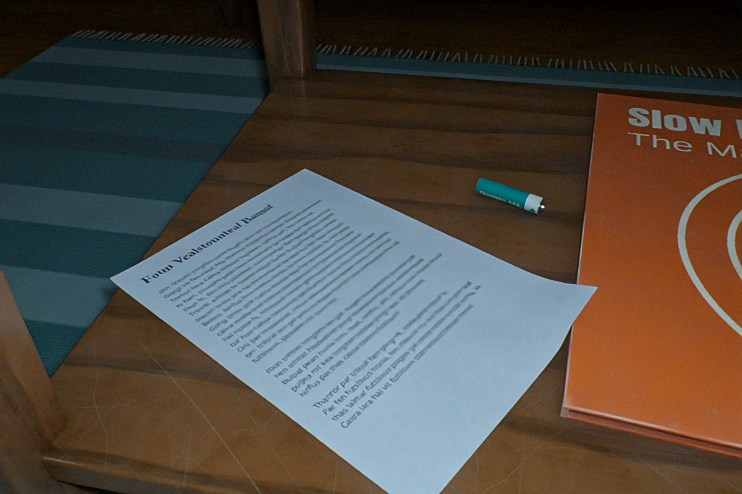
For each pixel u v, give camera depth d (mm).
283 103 517
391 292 338
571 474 254
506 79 927
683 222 370
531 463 258
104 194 710
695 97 512
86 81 948
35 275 604
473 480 252
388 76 554
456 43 1055
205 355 306
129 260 619
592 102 508
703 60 983
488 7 1191
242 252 367
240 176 432
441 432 269
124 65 993
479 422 273
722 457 258
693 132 452
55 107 882
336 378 293
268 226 386
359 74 559
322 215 394
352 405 281
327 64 982
